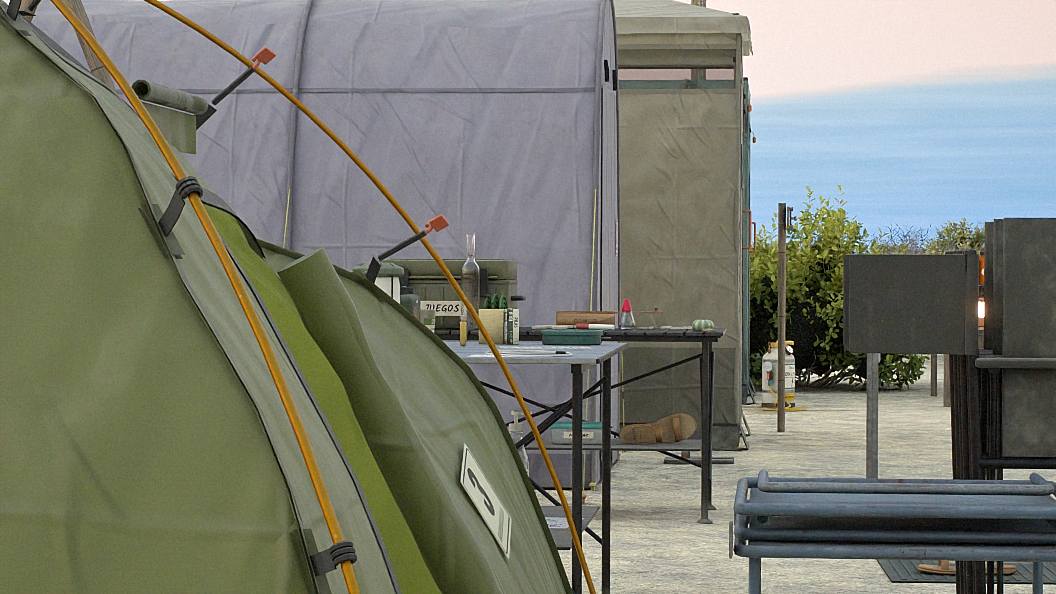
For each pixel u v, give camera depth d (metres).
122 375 2.474
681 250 11.947
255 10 10.361
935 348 5.457
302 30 10.197
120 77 2.615
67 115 2.650
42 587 2.398
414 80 10.067
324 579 2.368
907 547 4.641
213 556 2.385
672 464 11.099
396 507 4.200
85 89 2.672
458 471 3.815
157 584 2.383
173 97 3.251
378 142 9.999
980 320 13.147
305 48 10.172
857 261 5.507
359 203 9.955
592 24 10.147
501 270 8.779
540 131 9.952
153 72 10.179
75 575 2.398
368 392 3.509
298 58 10.120
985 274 5.952
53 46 3.042
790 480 5.225
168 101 3.236
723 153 11.949
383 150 9.989
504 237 9.885
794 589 6.837
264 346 2.421
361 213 9.950
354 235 9.942
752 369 17.722
